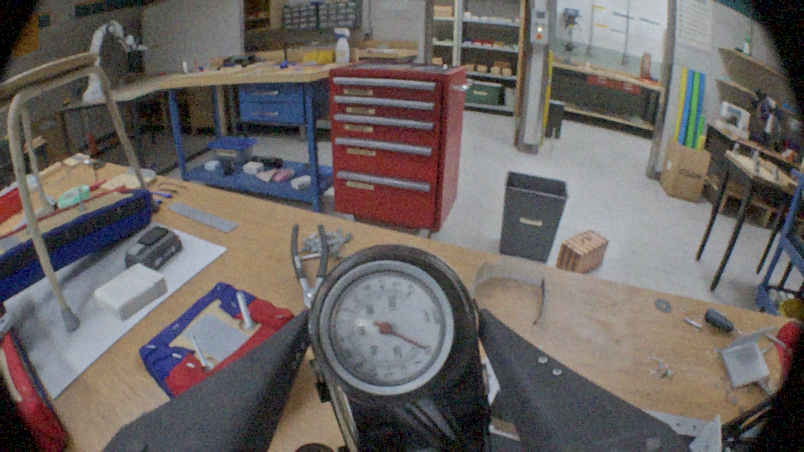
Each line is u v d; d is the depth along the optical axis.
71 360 0.388
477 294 0.593
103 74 0.588
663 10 3.997
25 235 0.428
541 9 2.850
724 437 0.193
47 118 3.187
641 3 4.115
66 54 3.190
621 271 1.852
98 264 0.610
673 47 2.480
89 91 2.311
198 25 3.045
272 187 2.250
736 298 1.536
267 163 2.540
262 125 4.359
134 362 0.422
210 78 1.954
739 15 1.942
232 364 0.100
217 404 0.078
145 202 0.715
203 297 0.436
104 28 2.230
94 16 3.402
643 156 3.816
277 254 0.681
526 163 3.287
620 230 2.254
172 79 2.124
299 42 3.781
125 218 0.659
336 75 1.755
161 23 3.163
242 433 0.071
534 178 1.964
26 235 0.429
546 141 3.963
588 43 4.806
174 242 0.650
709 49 2.301
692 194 2.680
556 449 0.065
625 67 4.734
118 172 1.084
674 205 2.644
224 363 0.349
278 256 0.676
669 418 0.276
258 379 0.093
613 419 0.068
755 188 1.280
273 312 0.420
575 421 0.071
